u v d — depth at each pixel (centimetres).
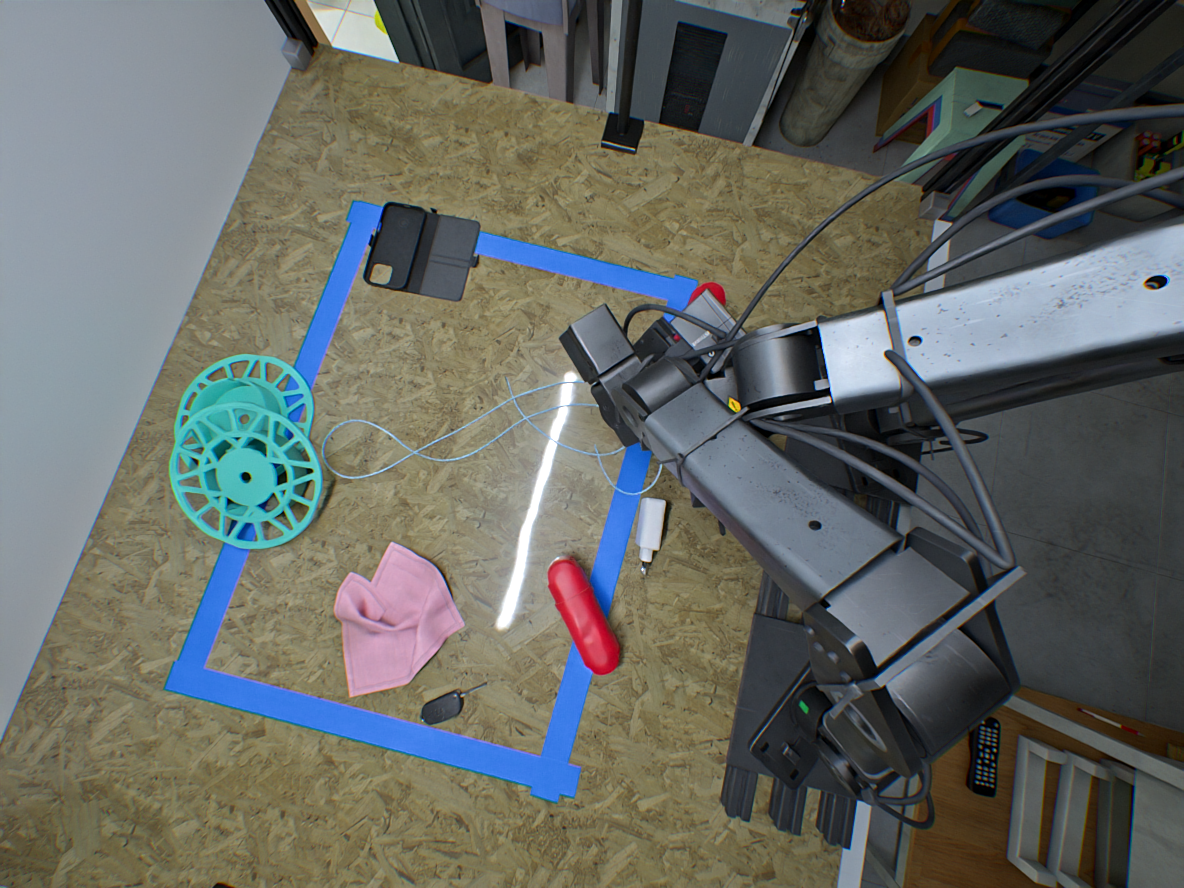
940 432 45.0
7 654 53.3
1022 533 146.3
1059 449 151.0
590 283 65.7
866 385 25.3
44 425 51.2
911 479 58.2
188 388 61.9
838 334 26.2
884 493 57.9
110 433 58.3
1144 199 155.4
